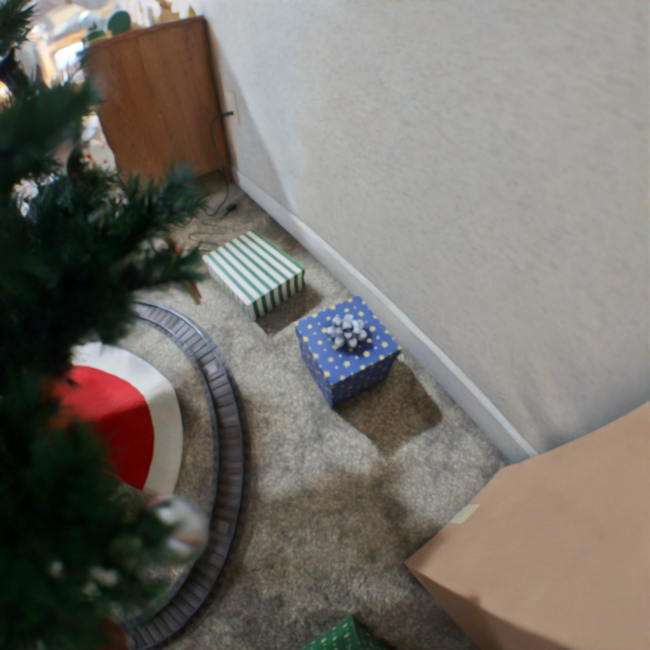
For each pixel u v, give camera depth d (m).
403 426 0.547
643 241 0.169
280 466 0.506
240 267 0.722
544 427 0.386
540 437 0.401
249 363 0.637
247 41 0.523
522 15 0.140
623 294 0.210
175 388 0.599
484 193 0.315
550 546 0.164
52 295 0.222
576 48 0.124
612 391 0.256
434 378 0.607
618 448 0.187
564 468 0.263
